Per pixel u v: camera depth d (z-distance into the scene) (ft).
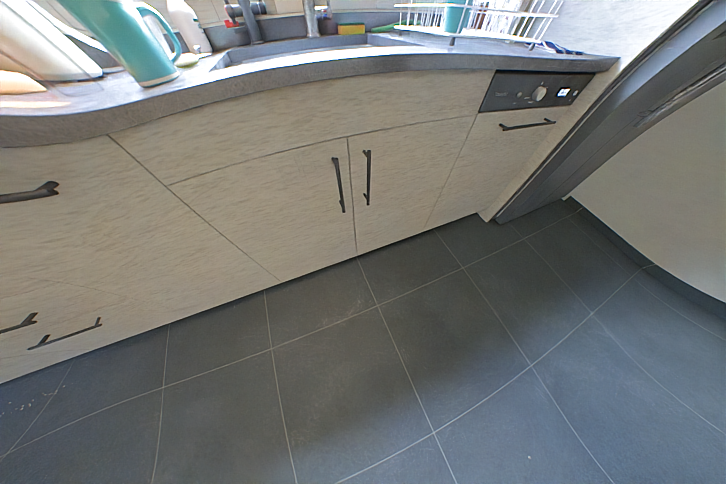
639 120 2.202
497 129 1.898
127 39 0.673
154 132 0.856
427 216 3.036
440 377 2.479
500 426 2.110
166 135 0.894
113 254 1.300
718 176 2.423
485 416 2.188
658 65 1.426
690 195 2.610
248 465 1.934
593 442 1.929
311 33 1.732
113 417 2.128
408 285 3.265
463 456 1.966
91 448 1.967
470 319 2.911
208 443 2.035
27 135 0.641
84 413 2.150
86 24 0.631
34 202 0.846
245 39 1.687
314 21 1.652
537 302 3.015
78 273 1.281
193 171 1.117
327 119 1.208
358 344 2.752
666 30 1.349
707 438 1.970
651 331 2.616
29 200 0.834
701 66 1.657
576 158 2.457
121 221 1.135
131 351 2.614
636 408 2.090
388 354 2.668
